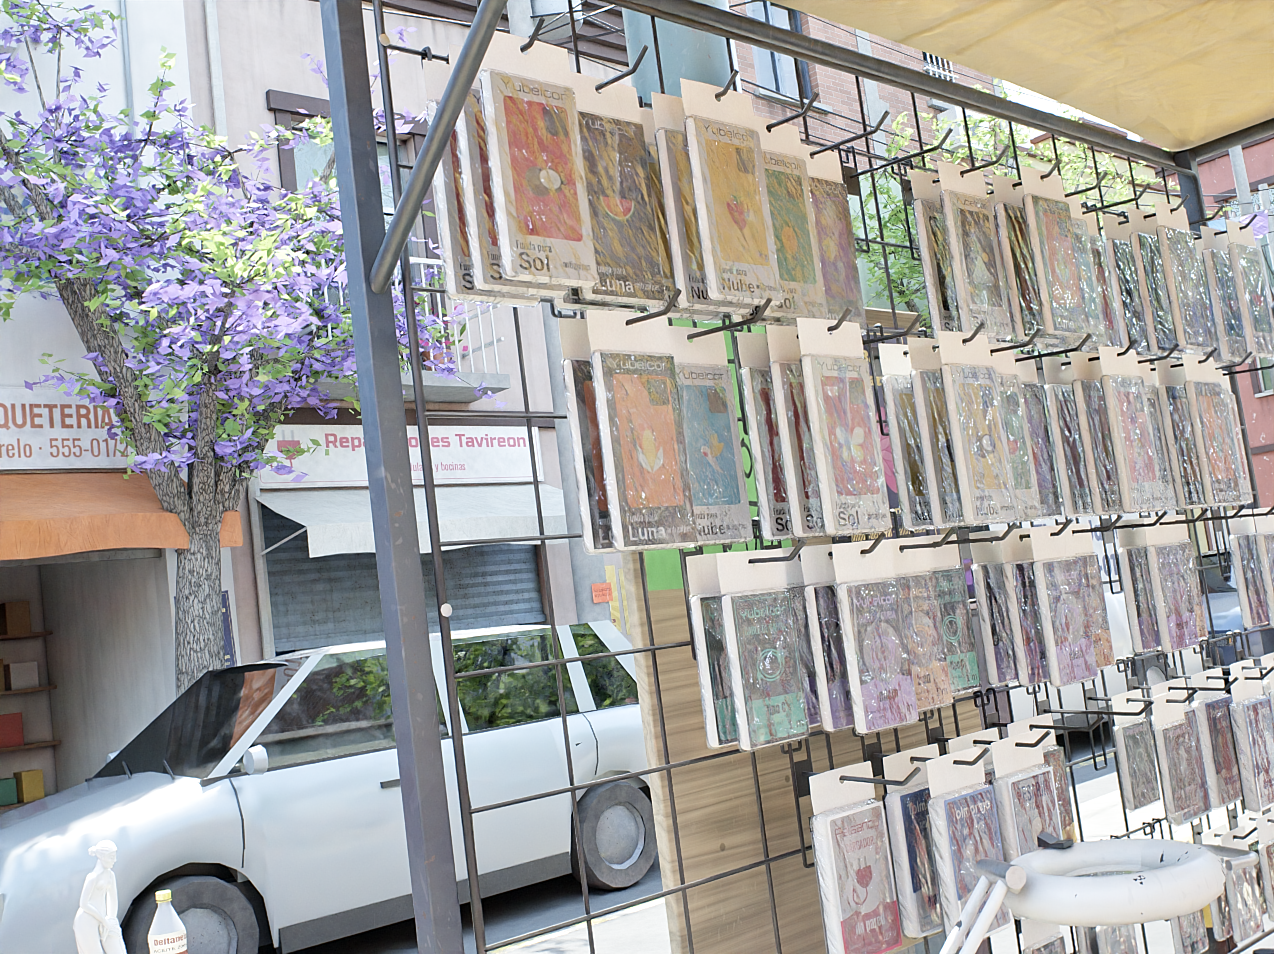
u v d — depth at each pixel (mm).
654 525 1015
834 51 1477
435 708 962
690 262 1093
